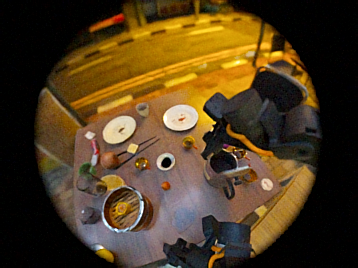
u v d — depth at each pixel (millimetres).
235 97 208
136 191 369
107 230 403
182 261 228
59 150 1222
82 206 458
